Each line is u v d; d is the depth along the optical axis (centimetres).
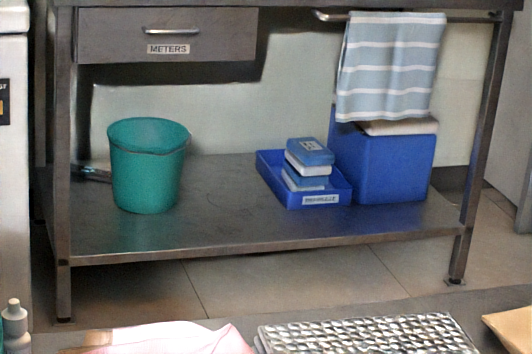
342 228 260.2
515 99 311.0
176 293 258.7
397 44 227.2
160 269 269.9
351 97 229.0
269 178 279.5
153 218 255.1
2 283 217.3
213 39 218.6
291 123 307.6
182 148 251.5
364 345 82.4
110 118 286.5
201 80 291.1
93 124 285.4
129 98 285.8
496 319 89.5
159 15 211.9
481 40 318.1
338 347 81.7
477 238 306.6
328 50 301.0
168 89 288.8
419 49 229.8
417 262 287.9
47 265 265.3
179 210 261.1
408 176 275.8
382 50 226.1
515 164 313.1
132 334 80.2
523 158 308.4
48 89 276.1
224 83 294.1
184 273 269.1
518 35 306.8
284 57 297.0
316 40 298.2
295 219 262.6
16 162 206.2
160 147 247.1
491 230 313.0
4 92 198.1
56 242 228.6
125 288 258.4
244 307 255.5
